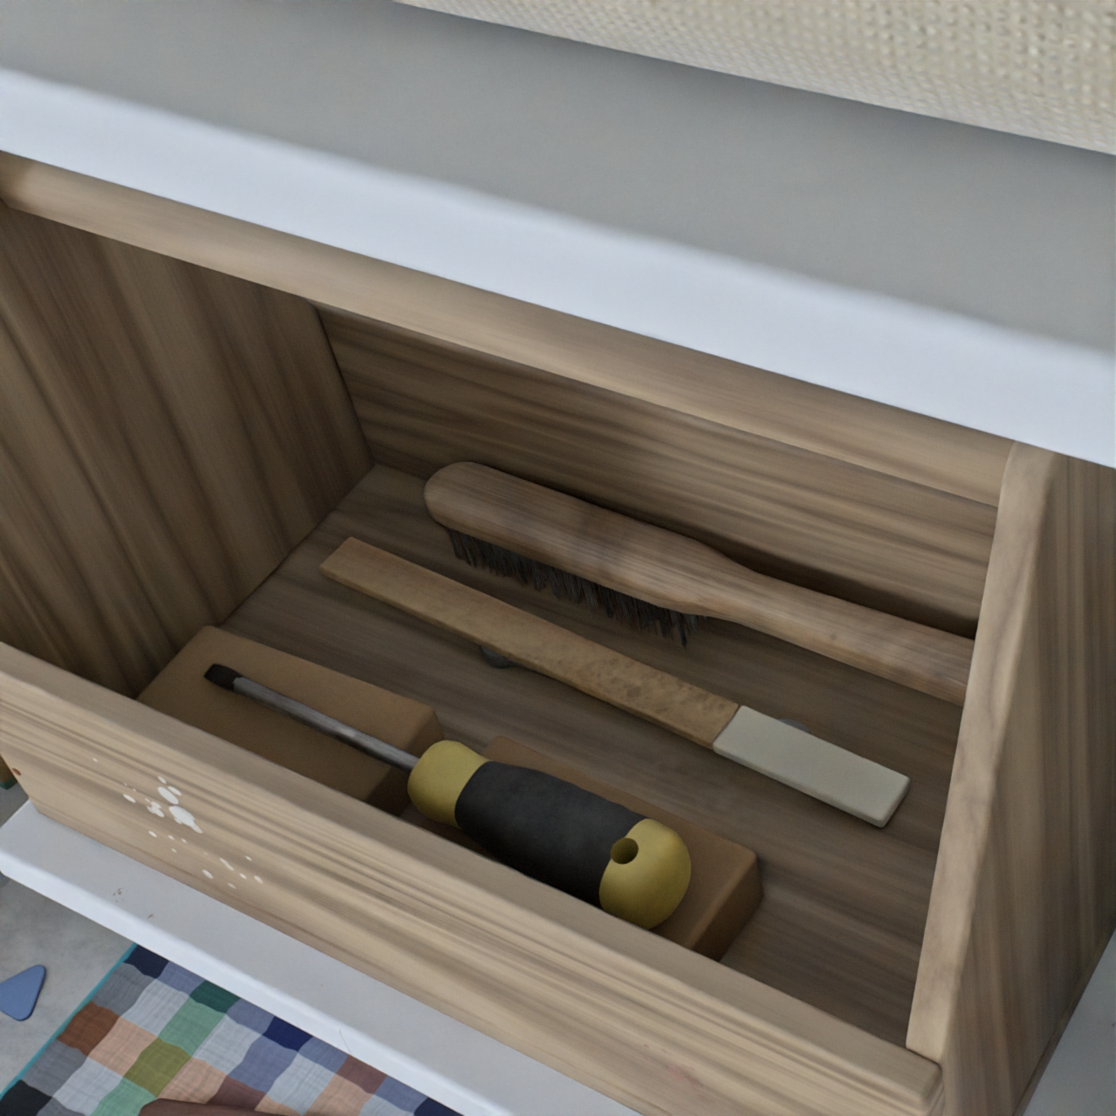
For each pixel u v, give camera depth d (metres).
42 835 0.729
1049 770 0.505
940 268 0.272
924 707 0.697
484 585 0.773
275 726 0.696
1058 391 0.261
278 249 0.564
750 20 0.275
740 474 0.697
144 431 0.708
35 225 0.639
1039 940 0.548
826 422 0.480
